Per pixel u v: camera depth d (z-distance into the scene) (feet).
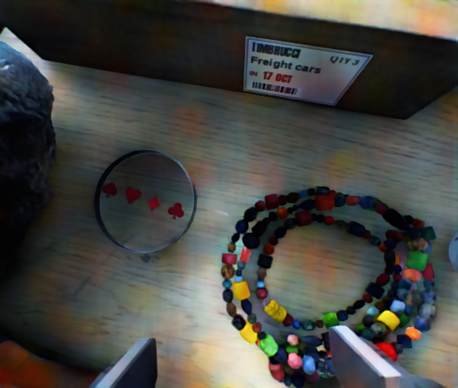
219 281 0.527
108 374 0.248
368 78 0.436
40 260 0.548
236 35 0.399
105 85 0.584
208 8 0.359
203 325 0.520
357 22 0.339
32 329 0.534
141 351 0.293
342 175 0.539
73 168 0.567
